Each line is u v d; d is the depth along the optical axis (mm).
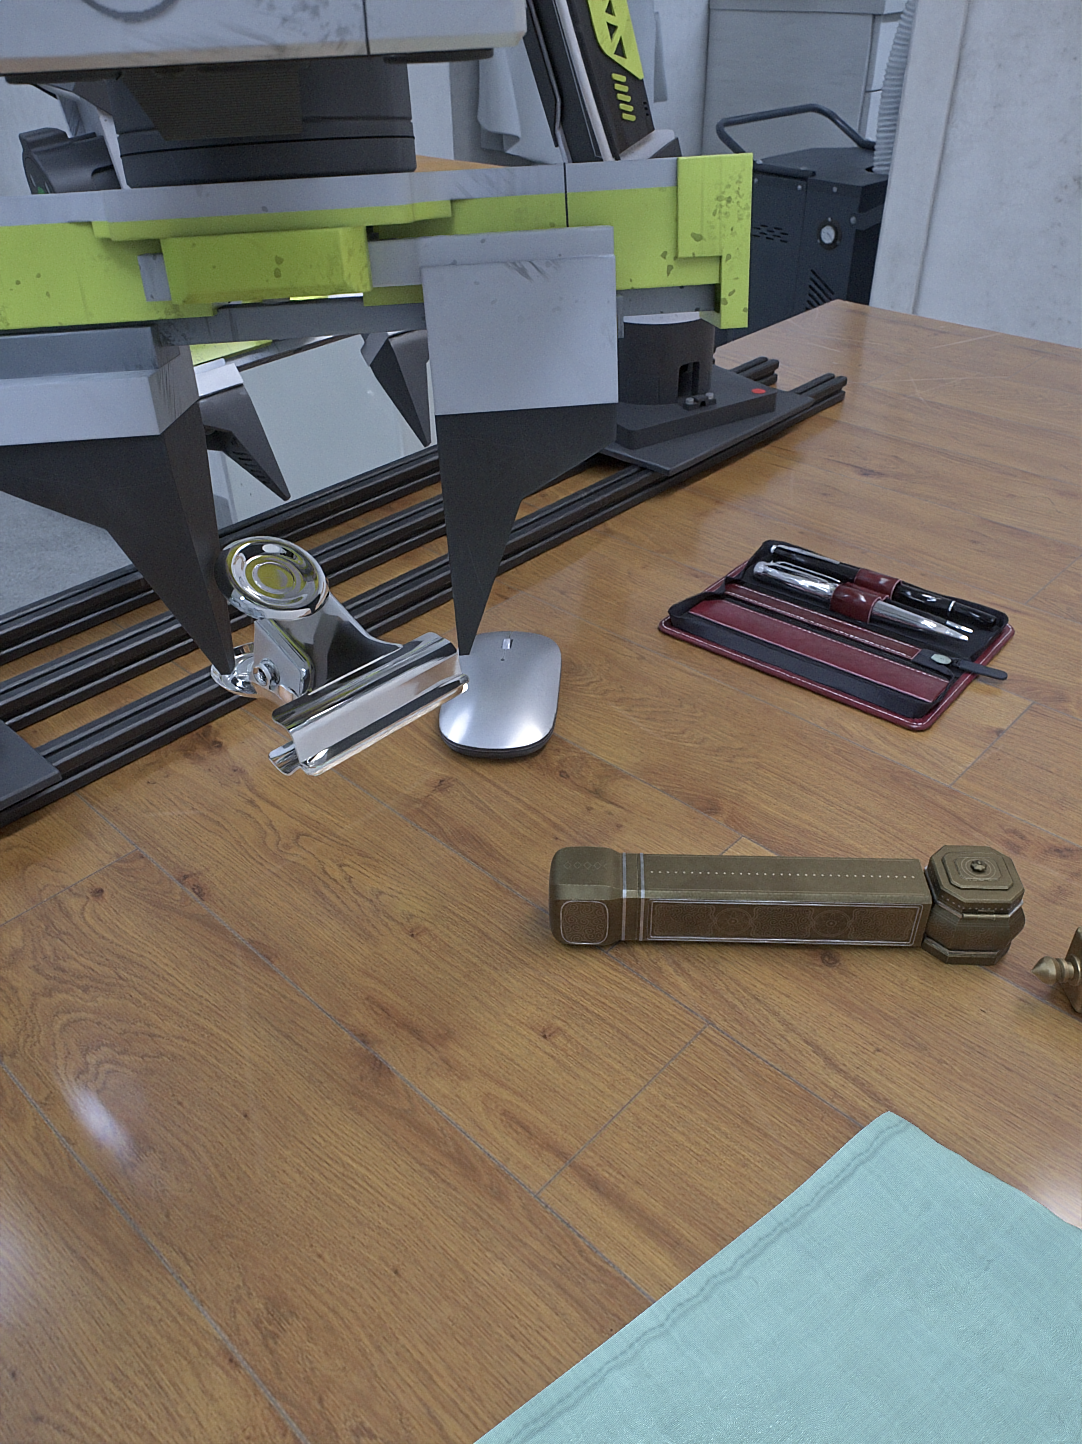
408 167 208
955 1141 369
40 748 523
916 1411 301
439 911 460
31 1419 305
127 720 540
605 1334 321
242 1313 328
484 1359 316
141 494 224
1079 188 1370
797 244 2374
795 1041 403
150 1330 324
